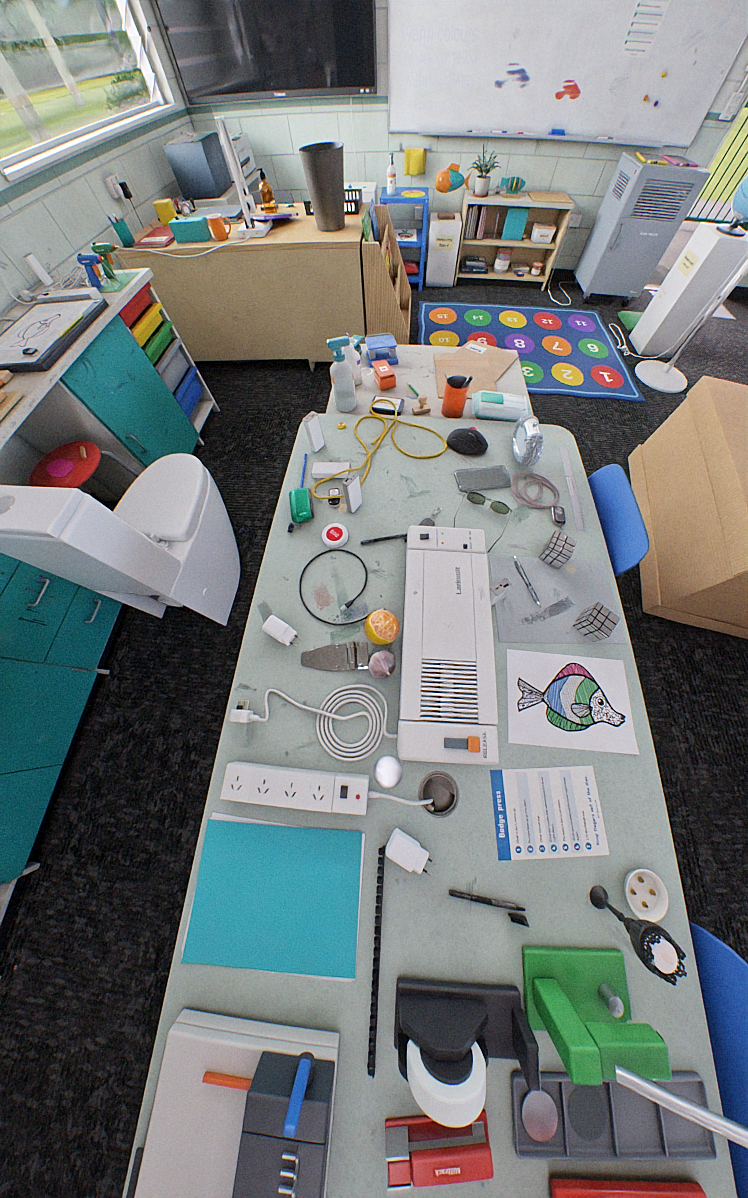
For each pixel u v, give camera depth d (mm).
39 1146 711
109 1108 748
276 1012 414
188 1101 347
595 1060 310
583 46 1608
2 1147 707
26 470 1288
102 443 1271
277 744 574
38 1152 706
